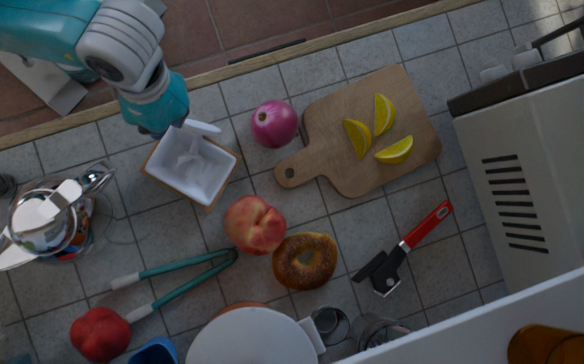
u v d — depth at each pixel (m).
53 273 0.919
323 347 0.842
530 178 0.792
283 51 0.970
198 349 0.786
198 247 0.946
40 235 0.714
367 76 0.968
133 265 0.933
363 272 0.958
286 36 1.884
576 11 1.033
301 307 0.962
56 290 0.919
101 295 0.926
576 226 0.734
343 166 0.958
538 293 0.525
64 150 0.926
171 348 0.876
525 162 0.791
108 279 0.928
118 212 0.933
